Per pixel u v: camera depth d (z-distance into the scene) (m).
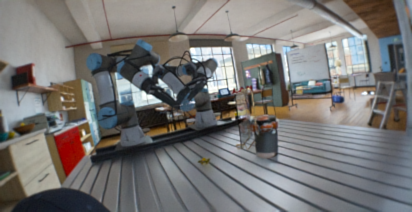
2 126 0.998
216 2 3.282
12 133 0.873
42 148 1.232
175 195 0.366
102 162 0.626
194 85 0.614
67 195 0.155
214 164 0.484
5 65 1.050
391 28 3.415
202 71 0.635
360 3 2.231
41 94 2.132
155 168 0.513
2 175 0.648
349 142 0.395
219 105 4.241
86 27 3.032
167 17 4.151
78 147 2.392
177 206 0.306
